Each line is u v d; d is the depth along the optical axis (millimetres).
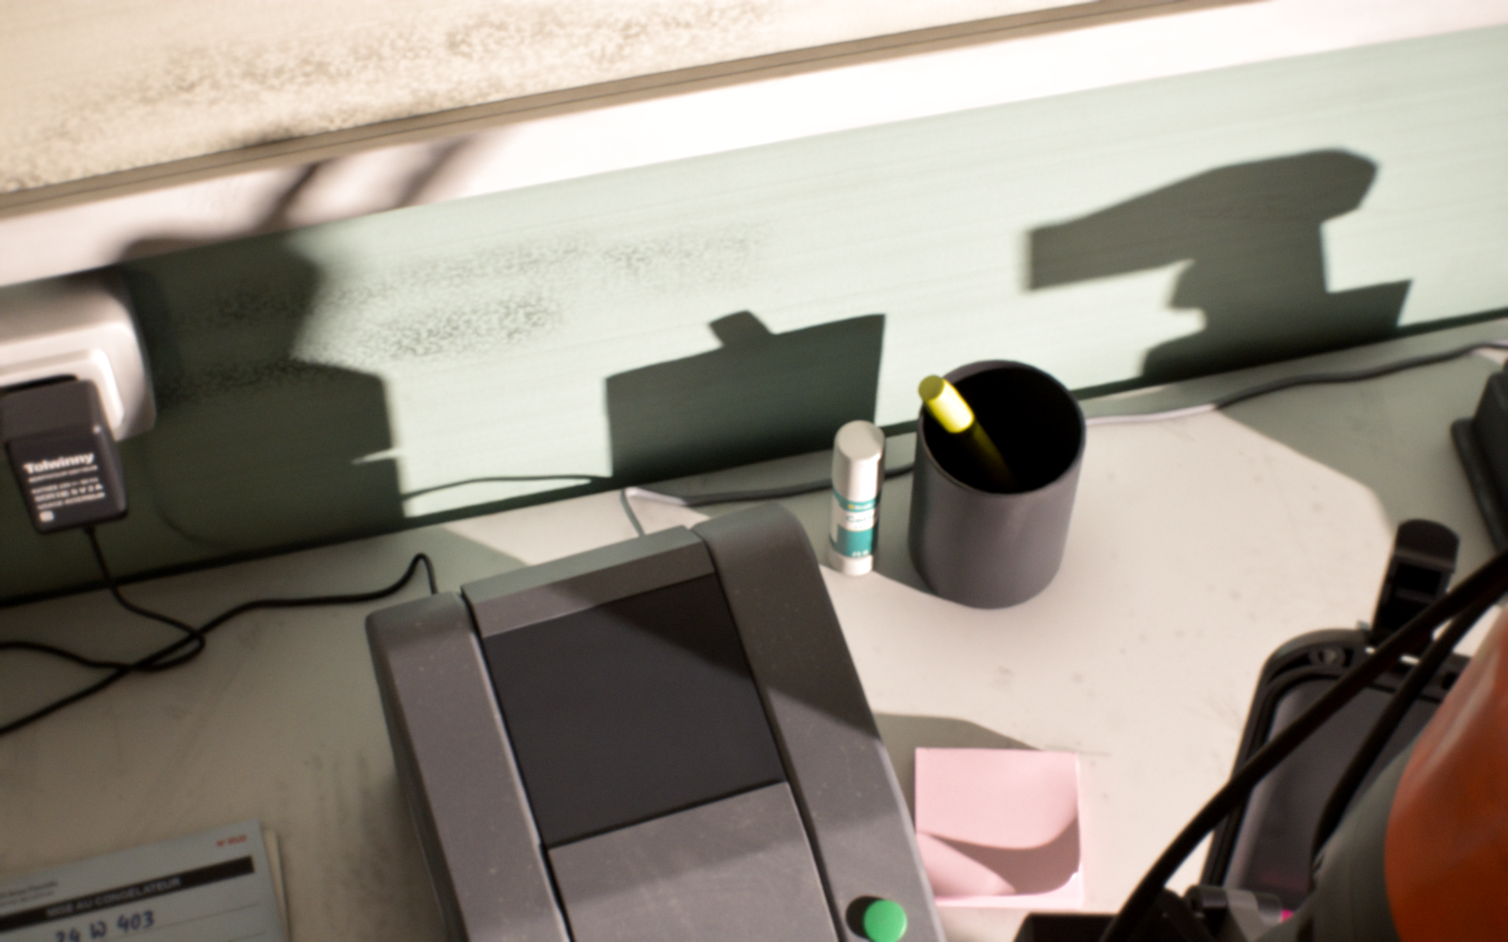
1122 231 1282
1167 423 1367
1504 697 478
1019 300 1308
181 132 1078
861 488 1251
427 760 1078
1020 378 1270
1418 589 972
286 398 1235
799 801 1081
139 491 1266
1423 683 557
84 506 1143
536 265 1200
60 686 1275
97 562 1304
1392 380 1384
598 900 1057
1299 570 1317
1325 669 982
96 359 1119
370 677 1280
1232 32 1157
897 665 1285
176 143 1083
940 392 1224
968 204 1238
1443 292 1391
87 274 1125
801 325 1284
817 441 1367
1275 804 1070
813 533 1328
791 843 1072
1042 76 1152
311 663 1284
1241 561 1320
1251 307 1360
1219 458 1355
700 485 1344
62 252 1095
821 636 1112
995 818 1227
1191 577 1314
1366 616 1302
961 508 1235
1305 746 1045
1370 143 1270
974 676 1282
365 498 1314
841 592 1309
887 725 1267
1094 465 1352
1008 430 1305
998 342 1333
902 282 1275
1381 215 1321
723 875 1065
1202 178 1263
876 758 1089
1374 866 527
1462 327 1405
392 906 1211
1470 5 1178
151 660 1281
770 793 1080
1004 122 1195
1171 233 1293
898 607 1304
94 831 1231
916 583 1312
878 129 1179
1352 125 1256
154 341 1179
